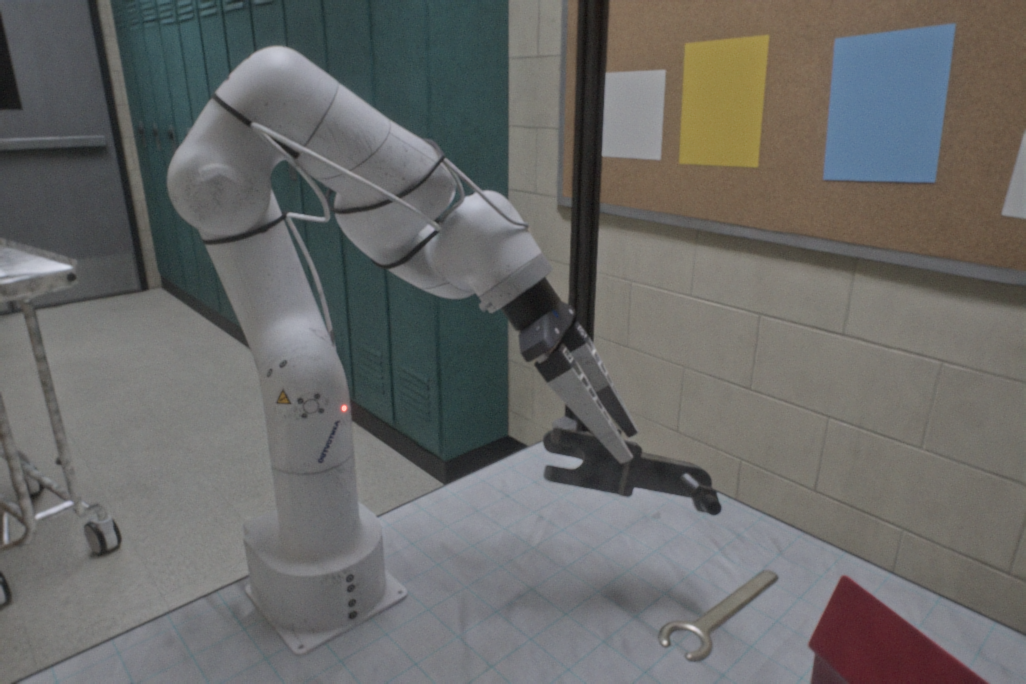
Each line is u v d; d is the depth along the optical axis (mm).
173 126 3782
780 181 1537
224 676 636
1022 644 677
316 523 662
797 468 1703
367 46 2163
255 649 666
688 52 1635
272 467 659
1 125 3983
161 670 642
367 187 552
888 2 1300
